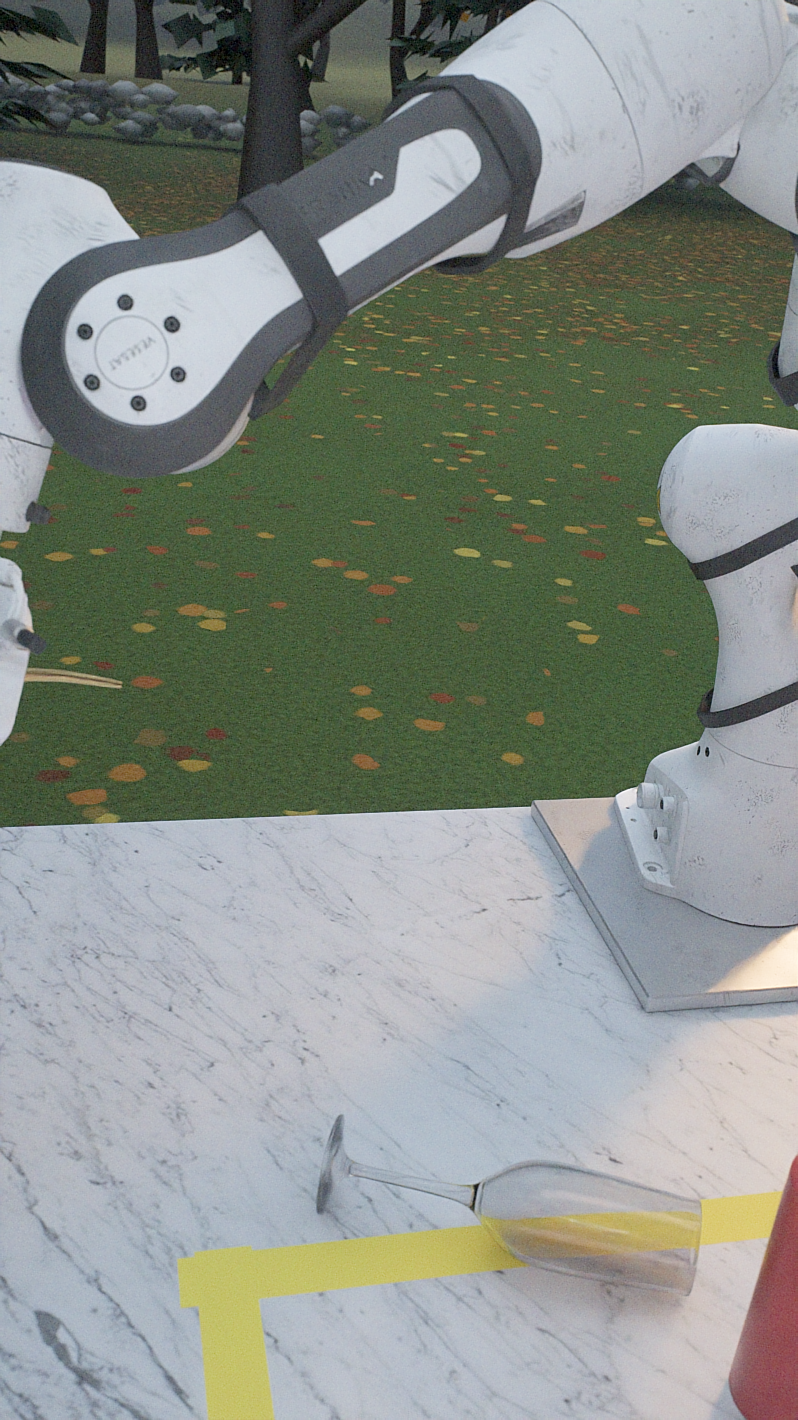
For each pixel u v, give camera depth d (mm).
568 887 1110
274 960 986
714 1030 954
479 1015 947
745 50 625
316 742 2928
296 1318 704
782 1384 646
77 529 4102
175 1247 739
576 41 609
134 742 2857
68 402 549
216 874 1084
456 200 575
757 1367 655
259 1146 814
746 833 1037
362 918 1044
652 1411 671
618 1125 857
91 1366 668
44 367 550
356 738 2962
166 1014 920
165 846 1116
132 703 3028
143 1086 853
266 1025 918
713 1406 677
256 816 2617
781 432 958
